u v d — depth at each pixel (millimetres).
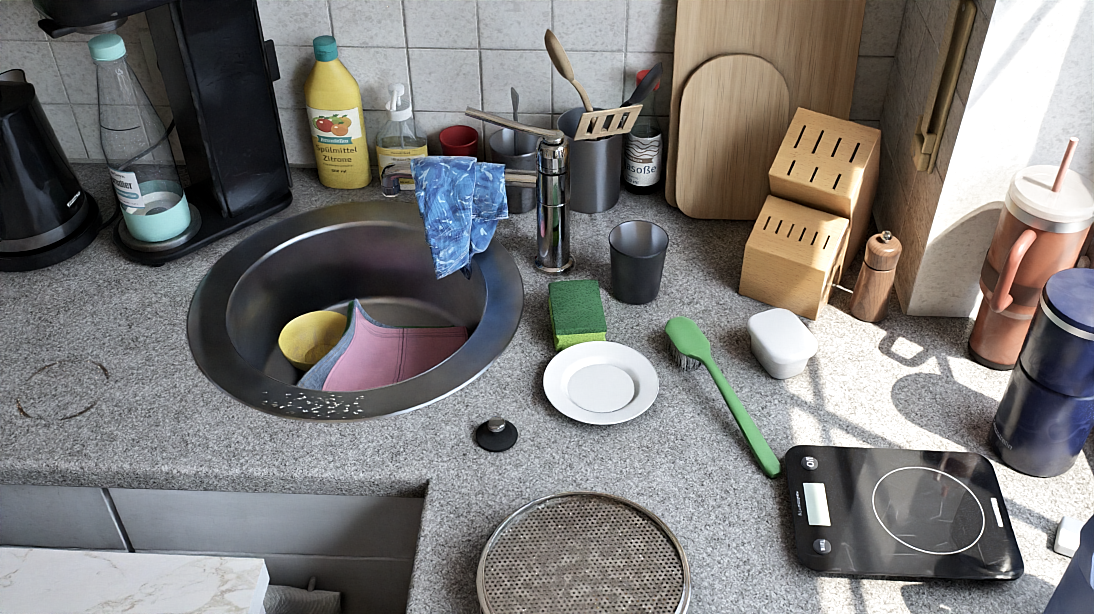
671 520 1170
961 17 1217
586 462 1232
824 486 1181
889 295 1388
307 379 1483
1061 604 987
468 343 1377
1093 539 896
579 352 1347
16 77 1477
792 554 1137
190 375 1338
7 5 1524
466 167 1400
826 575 1117
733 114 1500
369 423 1278
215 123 1454
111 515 1319
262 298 1534
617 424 1275
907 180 1433
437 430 1269
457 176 1402
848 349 1370
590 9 1491
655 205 1603
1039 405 1152
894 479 1188
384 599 1413
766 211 1402
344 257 1601
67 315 1422
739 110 1497
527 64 1551
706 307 1431
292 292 1585
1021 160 1256
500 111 1604
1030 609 1087
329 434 1265
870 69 1533
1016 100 1204
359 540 1330
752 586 1108
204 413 1290
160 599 1046
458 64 1555
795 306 1411
